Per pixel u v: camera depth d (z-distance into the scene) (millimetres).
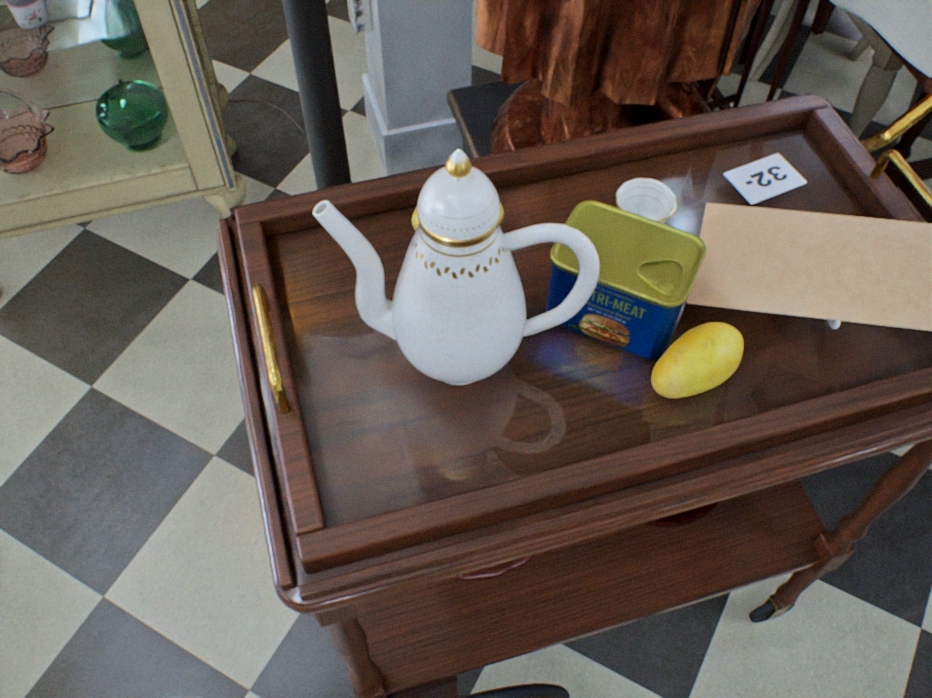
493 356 694
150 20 1349
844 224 803
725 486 717
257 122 2071
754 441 712
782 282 774
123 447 1567
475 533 694
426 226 609
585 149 906
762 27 1752
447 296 644
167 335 1711
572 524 688
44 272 1804
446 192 592
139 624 1382
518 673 1341
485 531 695
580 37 1053
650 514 708
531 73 1166
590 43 1072
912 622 1383
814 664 1346
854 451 736
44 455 1557
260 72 2180
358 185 875
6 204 1554
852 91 2145
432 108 1835
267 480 707
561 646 1365
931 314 728
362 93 2131
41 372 1660
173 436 1580
